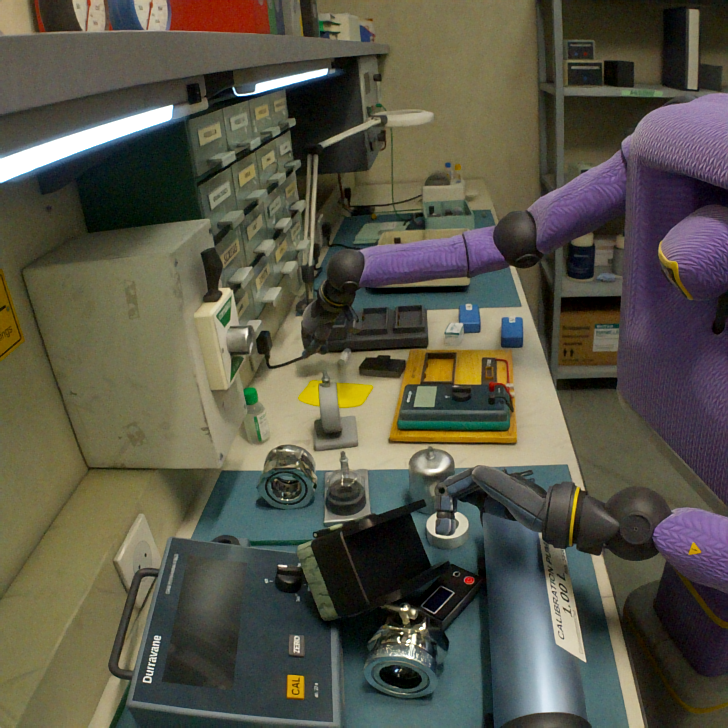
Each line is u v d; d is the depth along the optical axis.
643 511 0.537
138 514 0.741
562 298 2.786
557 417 1.027
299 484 0.896
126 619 0.595
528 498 0.586
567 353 2.698
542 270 2.853
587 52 2.134
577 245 2.506
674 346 0.702
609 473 2.272
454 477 0.646
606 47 2.373
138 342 0.704
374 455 0.983
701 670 0.851
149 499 0.777
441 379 1.138
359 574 0.601
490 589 0.637
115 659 0.550
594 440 2.463
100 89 0.315
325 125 1.685
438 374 1.155
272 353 1.332
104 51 0.315
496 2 2.334
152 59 0.376
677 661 0.882
